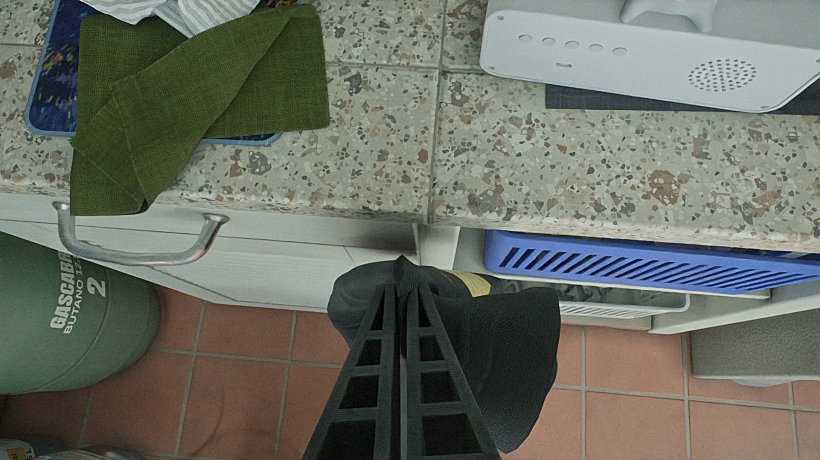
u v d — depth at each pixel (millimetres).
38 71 369
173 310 1234
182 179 345
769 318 897
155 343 1216
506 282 1155
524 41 313
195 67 346
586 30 295
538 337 121
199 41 346
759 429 1118
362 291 176
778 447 1108
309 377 1182
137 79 353
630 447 1119
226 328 1218
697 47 290
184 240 561
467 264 769
